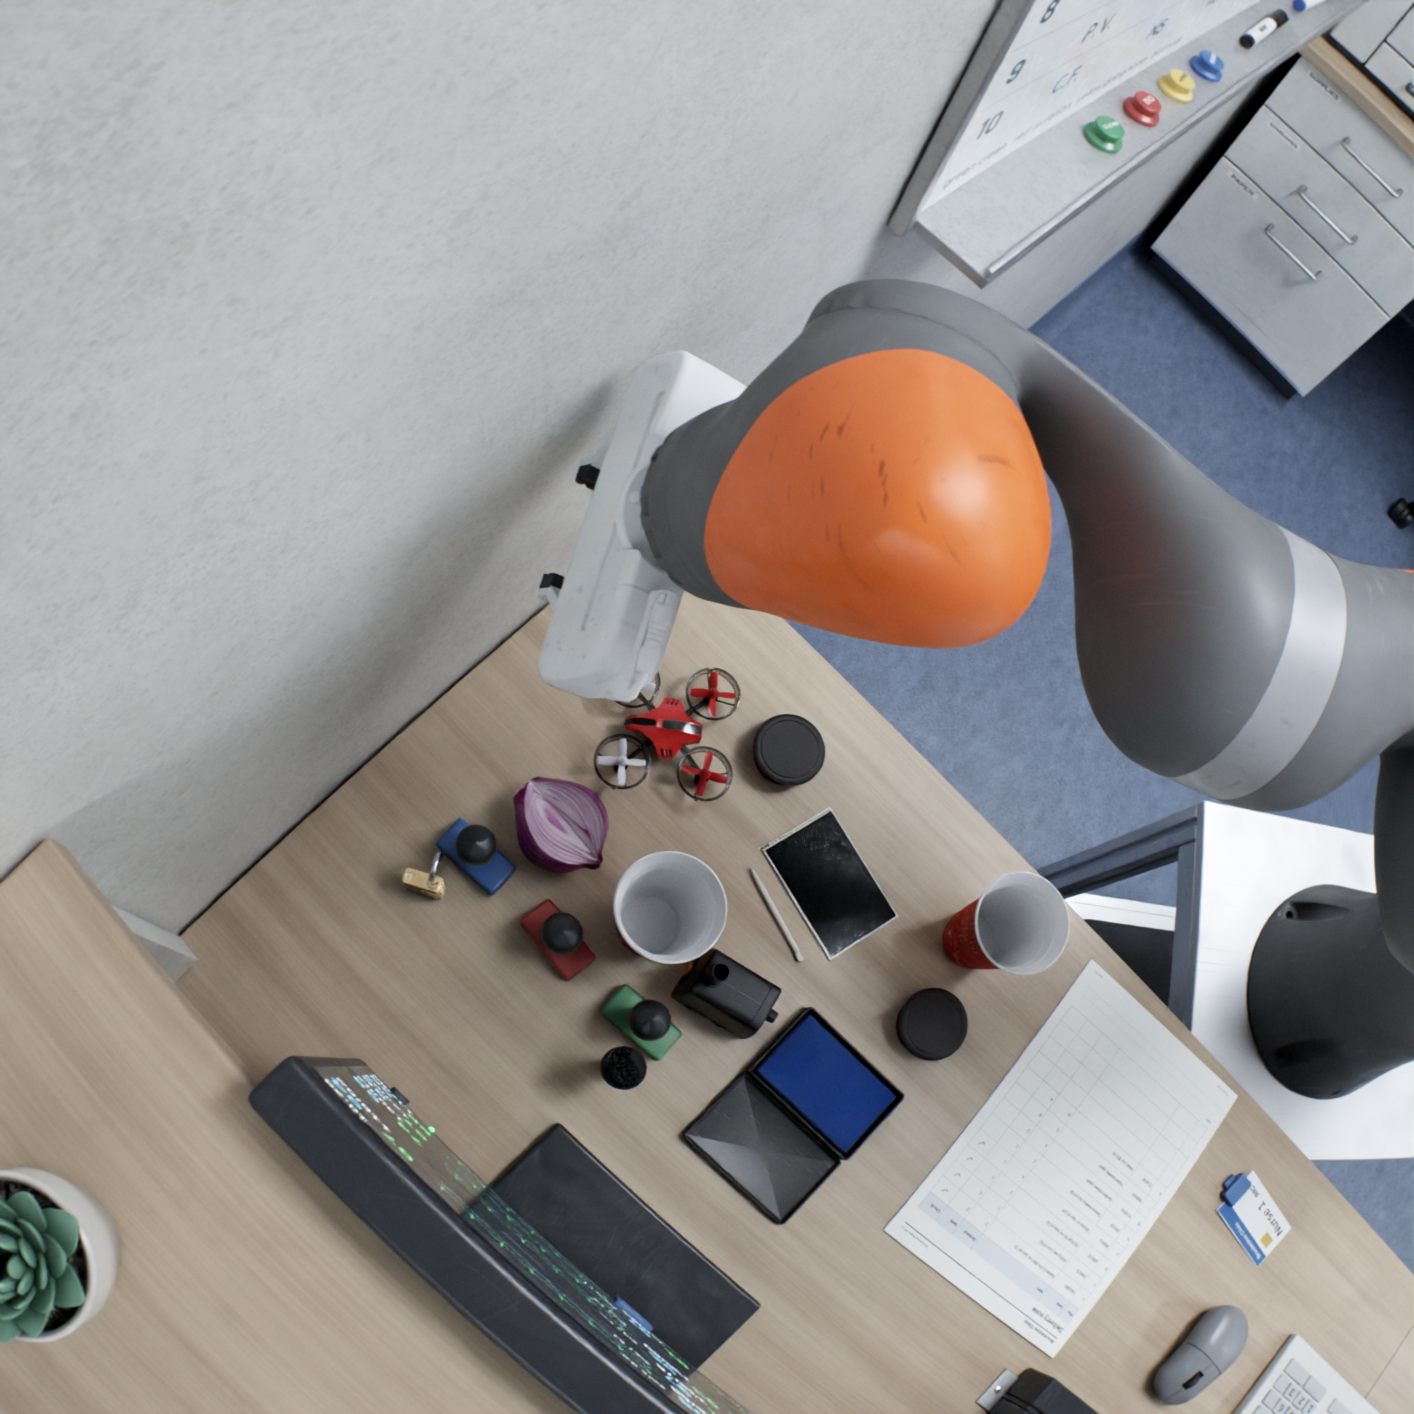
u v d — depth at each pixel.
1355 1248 0.951
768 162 0.602
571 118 0.423
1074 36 0.743
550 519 0.828
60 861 0.528
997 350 0.482
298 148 0.318
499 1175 0.848
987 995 0.961
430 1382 0.490
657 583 0.620
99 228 0.276
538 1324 0.479
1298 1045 1.082
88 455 0.354
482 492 0.685
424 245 0.423
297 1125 0.486
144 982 0.520
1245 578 0.468
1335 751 0.487
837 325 0.478
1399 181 1.601
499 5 0.329
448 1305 0.504
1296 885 1.169
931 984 0.955
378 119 0.336
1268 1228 0.941
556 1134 0.855
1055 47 0.735
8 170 0.229
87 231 0.272
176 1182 0.495
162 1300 0.475
